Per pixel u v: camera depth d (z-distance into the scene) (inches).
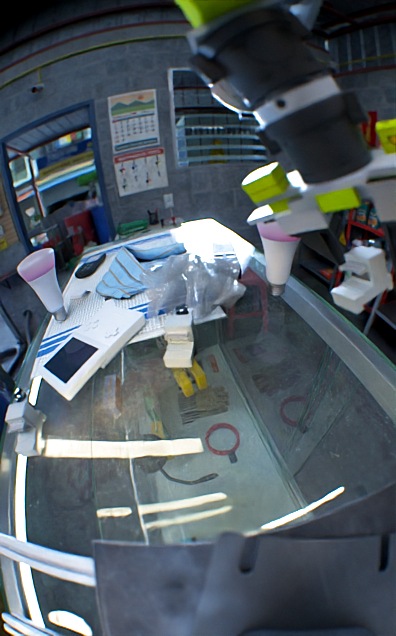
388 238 5.22
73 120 72.45
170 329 9.37
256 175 5.41
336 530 4.10
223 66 2.20
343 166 3.79
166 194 61.96
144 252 16.98
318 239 6.80
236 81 2.57
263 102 4.12
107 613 2.27
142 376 9.26
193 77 65.53
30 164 86.56
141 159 50.29
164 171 55.92
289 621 2.30
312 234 6.68
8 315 60.30
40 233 99.98
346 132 3.07
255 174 5.66
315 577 3.06
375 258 5.66
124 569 3.37
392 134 2.85
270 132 3.73
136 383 8.99
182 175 59.27
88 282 16.79
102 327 10.51
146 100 36.35
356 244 66.69
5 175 30.73
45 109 23.25
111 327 10.46
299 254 96.59
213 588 3.03
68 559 3.30
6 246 45.57
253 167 64.57
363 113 2.55
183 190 63.08
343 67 32.18
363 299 6.23
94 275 17.77
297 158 4.14
